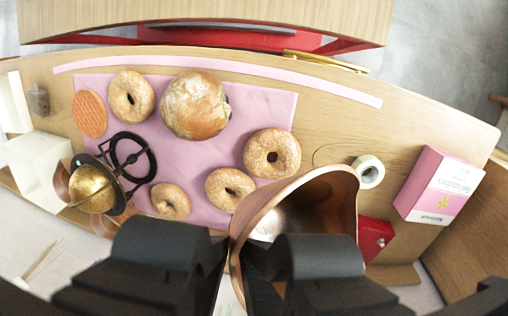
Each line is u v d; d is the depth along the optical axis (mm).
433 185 245
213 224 386
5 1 767
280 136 263
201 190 348
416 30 833
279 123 278
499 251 221
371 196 322
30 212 357
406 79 975
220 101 235
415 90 995
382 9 266
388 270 399
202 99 225
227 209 329
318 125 274
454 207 261
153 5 294
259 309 62
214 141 300
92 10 293
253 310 61
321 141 285
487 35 727
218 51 239
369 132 270
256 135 273
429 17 780
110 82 244
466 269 284
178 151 315
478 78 870
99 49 241
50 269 264
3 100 293
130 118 270
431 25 799
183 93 212
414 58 910
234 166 318
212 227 391
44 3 273
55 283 245
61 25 304
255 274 80
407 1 767
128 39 787
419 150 273
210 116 231
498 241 229
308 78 245
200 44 891
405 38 868
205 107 224
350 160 294
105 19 304
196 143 305
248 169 293
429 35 829
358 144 279
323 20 291
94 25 310
